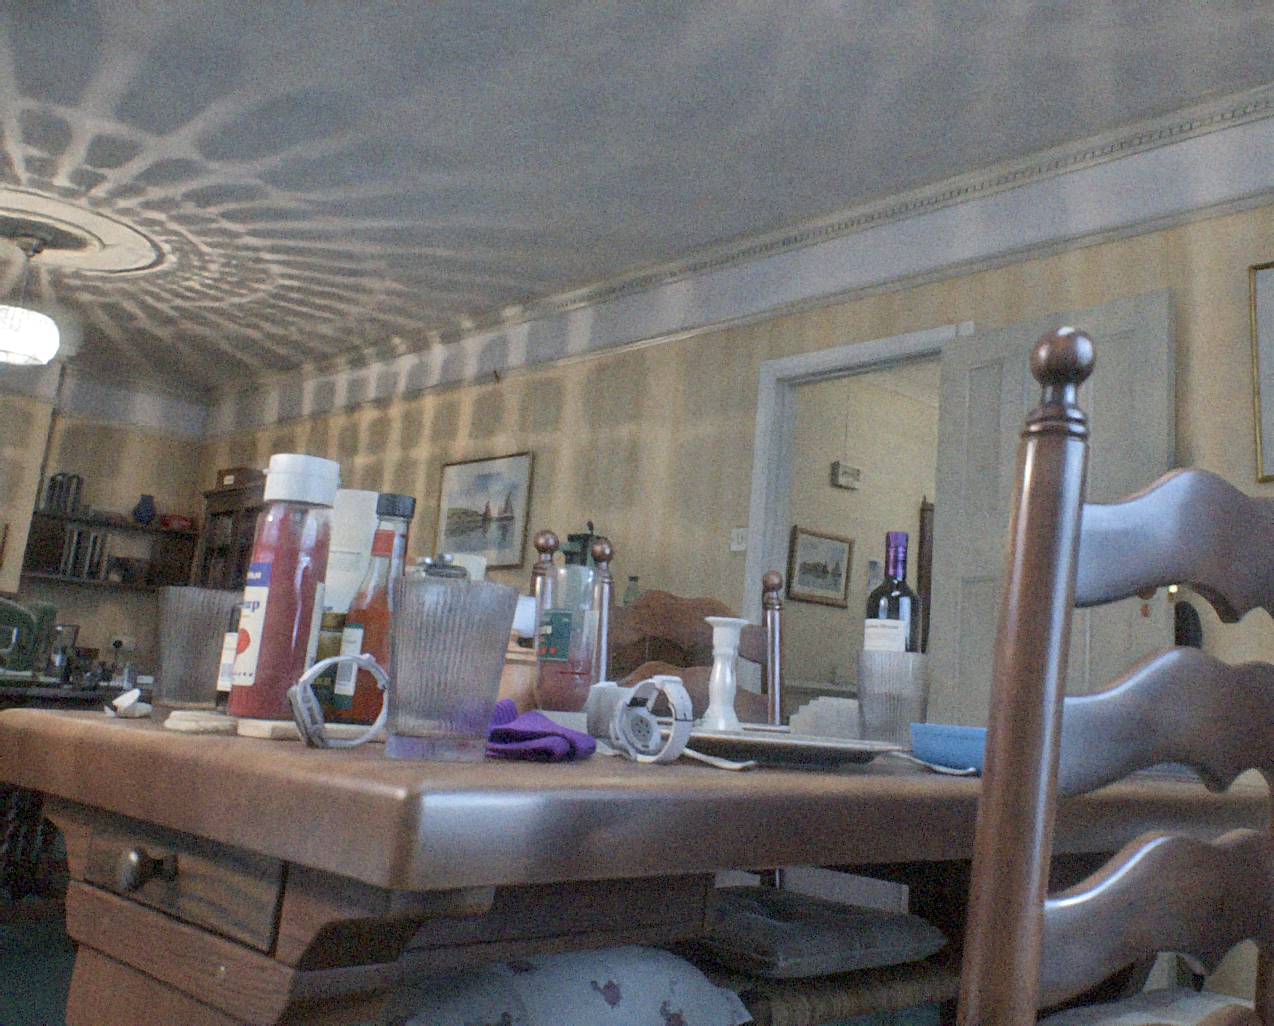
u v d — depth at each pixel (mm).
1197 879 781
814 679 6114
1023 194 4064
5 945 3610
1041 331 3750
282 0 3463
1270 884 869
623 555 5124
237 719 992
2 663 5047
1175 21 3242
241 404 8093
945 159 4109
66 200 5097
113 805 984
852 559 6360
